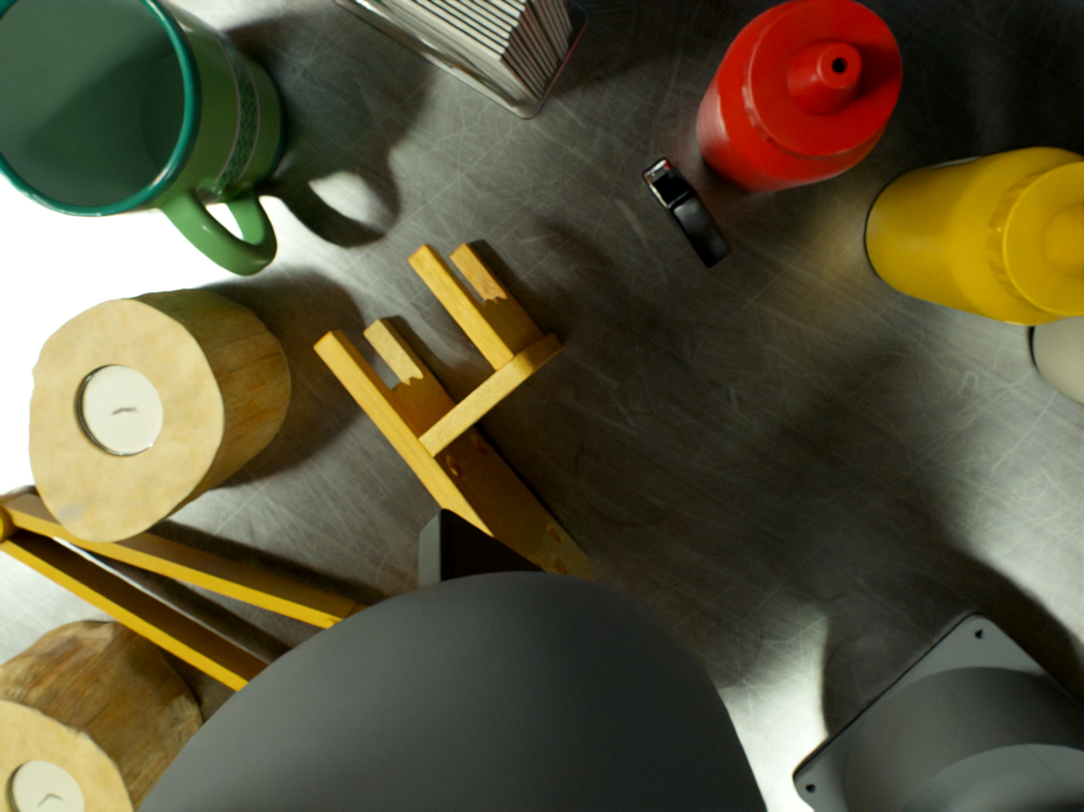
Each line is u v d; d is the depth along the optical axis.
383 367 0.468
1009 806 0.389
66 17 0.372
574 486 0.469
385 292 0.461
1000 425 0.444
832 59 0.259
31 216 0.472
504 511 0.422
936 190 0.343
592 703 0.067
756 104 0.284
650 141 0.436
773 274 0.442
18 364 0.487
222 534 0.493
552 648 0.072
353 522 0.484
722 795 0.065
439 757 0.063
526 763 0.061
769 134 0.285
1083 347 0.382
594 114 0.437
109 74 0.422
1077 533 0.449
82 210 0.355
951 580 0.459
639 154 0.438
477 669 0.070
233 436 0.411
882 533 0.459
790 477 0.458
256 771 0.069
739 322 0.447
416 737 0.065
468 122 0.443
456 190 0.449
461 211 0.451
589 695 0.068
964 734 0.410
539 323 0.457
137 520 0.411
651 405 0.458
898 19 0.417
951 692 0.443
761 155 0.311
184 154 0.349
